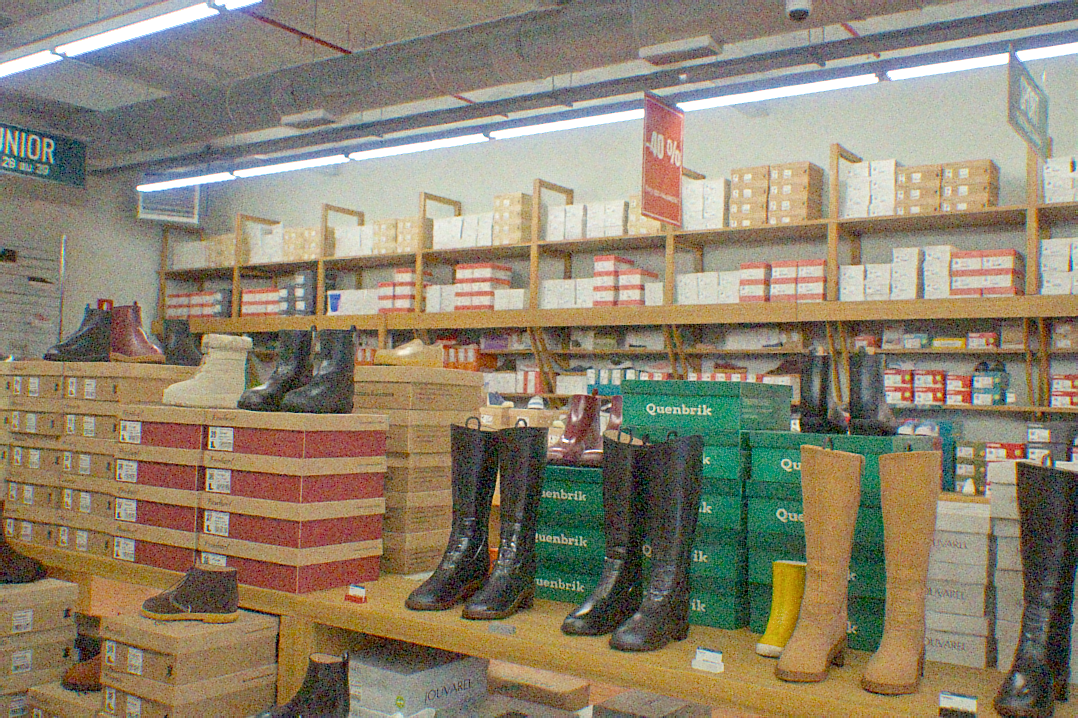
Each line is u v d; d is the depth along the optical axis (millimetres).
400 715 2359
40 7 8336
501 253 9944
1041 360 7081
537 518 2732
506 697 2843
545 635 2401
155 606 2758
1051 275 6968
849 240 8287
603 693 4860
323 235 10894
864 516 2366
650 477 2413
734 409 2552
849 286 7734
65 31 8345
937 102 7953
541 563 2854
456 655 2841
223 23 8563
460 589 2728
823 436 2425
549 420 5954
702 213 8550
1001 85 7696
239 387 3360
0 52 8619
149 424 3202
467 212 10554
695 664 2142
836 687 2030
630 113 7469
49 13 8449
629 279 8825
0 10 8499
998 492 2192
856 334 8170
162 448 3147
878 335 8116
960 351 7474
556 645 2306
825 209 8414
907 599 2100
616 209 9017
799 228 8054
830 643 2162
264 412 2900
